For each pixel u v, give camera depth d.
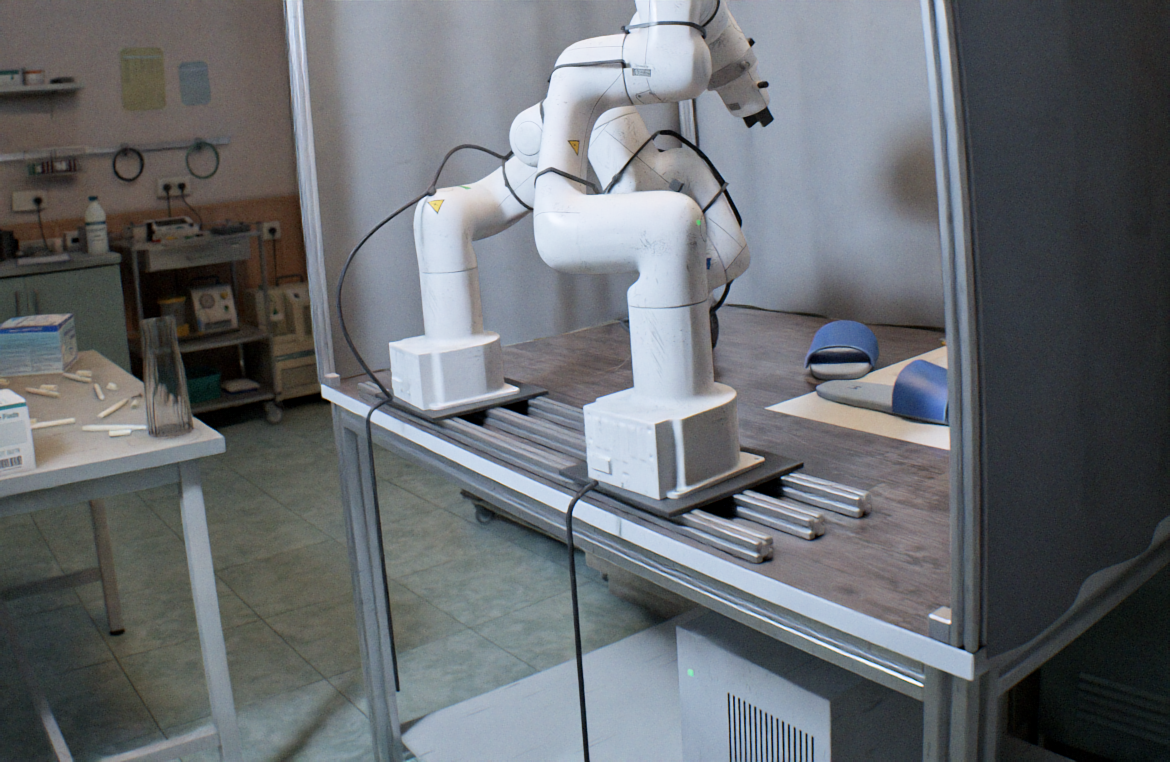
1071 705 1.483
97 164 4.643
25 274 3.976
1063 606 0.650
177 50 4.891
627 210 1.007
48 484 1.553
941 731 0.658
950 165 0.642
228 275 4.948
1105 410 0.708
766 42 1.880
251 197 5.050
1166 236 0.774
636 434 0.956
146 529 3.277
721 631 1.307
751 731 1.211
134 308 4.681
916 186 1.618
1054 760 1.292
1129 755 1.388
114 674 2.272
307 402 4.917
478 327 1.397
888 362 1.422
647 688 1.699
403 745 1.608
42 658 2.350
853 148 1.704
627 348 1.710
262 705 2.123
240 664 2.321
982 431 0.634
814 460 1.061
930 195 1.599
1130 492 0.712
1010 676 0.663
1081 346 0.682
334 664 2.307
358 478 1.616
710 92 2.016
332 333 1.660
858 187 1.699
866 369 1.367
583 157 1.105
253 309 4.817
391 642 1.331
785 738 1.159
